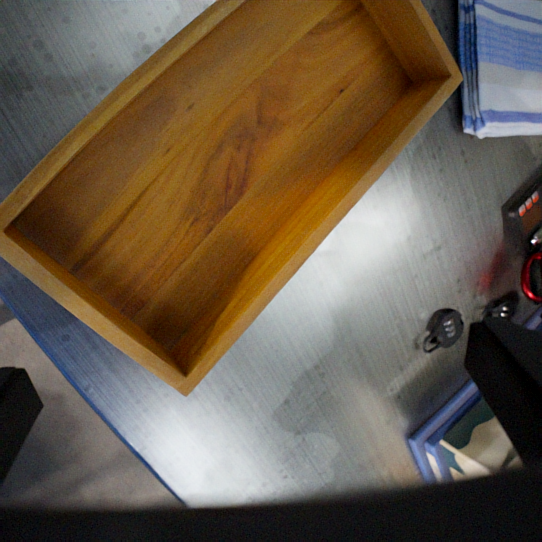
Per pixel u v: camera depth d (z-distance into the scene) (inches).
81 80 9.49
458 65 14.44
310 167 12.19
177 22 10.13
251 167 11.40
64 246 9.77
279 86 11.25
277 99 11.31
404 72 12.97
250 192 11.55
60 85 9.31
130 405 11.75
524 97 15.69
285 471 14.77
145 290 10.86
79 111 9.63
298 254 10.72
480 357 2.57
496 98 14.71
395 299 15.29
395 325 15.56
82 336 10.78
